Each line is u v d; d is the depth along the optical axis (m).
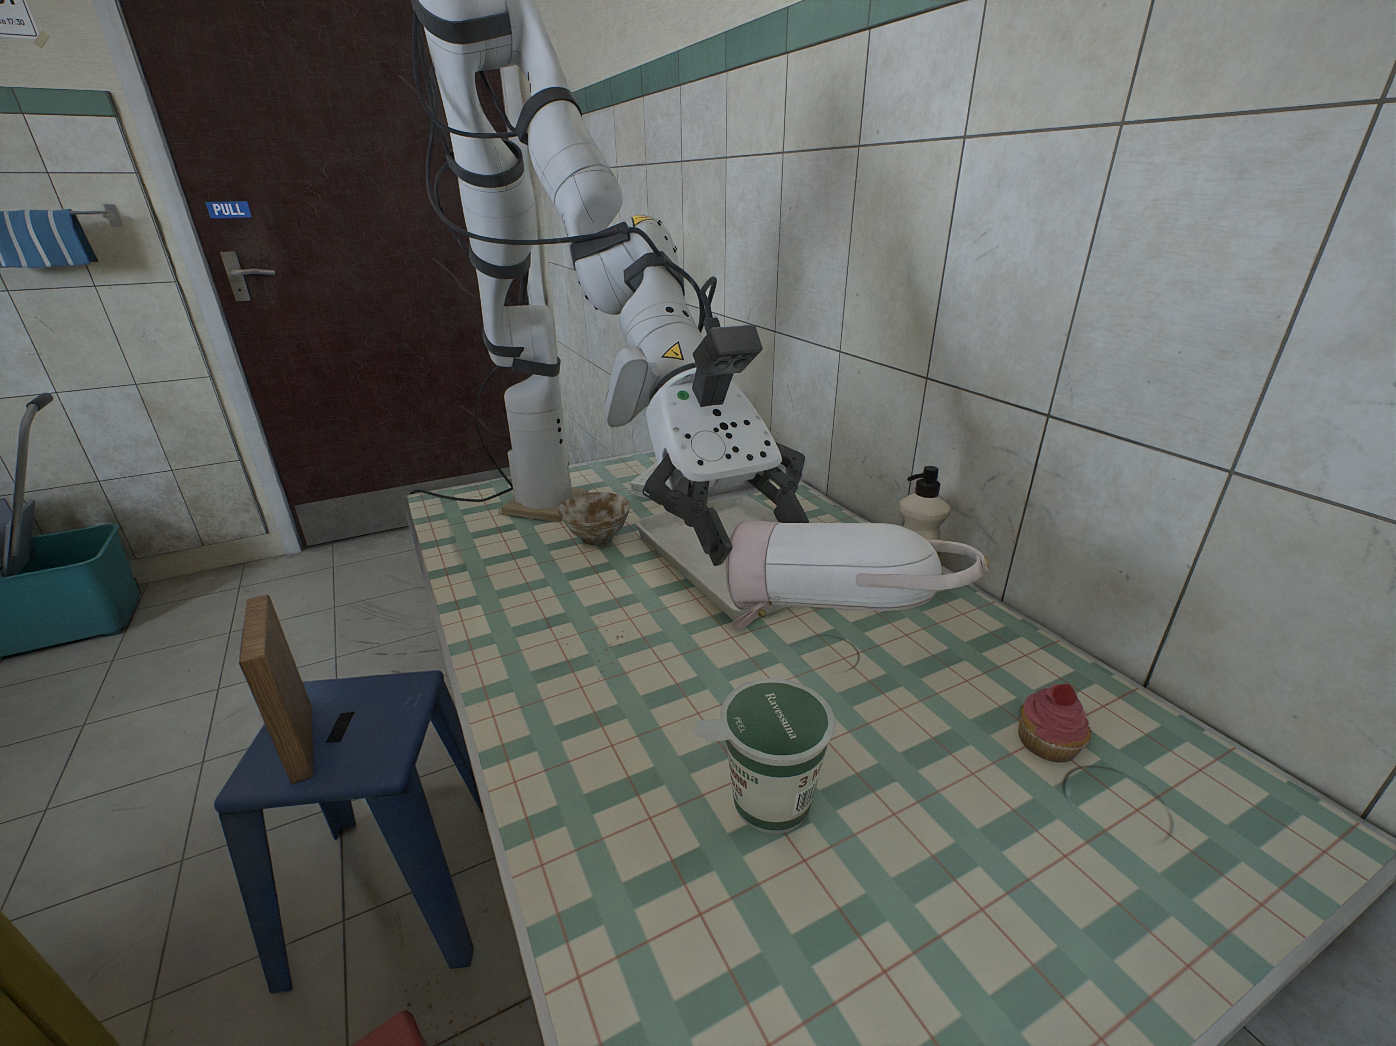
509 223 0.833
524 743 0.670
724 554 0.521
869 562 0.476
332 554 2.518
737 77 1.182
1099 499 0.748
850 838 0.569
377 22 2.012
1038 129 0.718
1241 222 0.575
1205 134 0.584
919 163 0.868
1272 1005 0.701
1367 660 0.565
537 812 0.595
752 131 1.178
